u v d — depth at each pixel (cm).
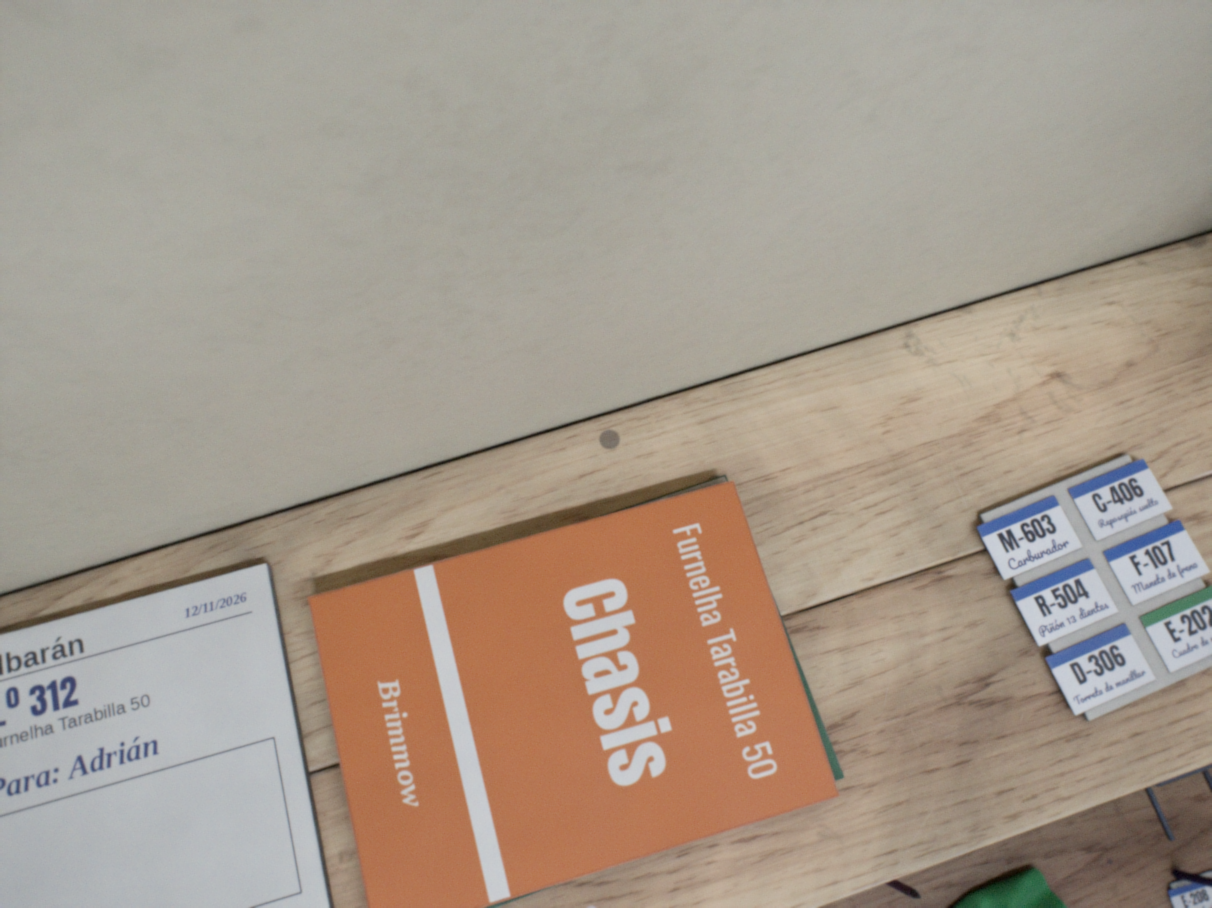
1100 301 50.3
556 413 46.3
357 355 33.1
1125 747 43.7
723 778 41.5
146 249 23.6
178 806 41.6
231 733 42.5
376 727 41.9
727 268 36.2
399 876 40.1
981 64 27.9
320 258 26.5
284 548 45.8
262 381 32.7
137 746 42.3
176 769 42.0
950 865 86.3
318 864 41.0
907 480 47.3
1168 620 44.9
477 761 41.5
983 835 42.5
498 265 30.2
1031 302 50.2
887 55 25.9
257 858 41.0
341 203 24.3
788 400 48.4
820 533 46.4
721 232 33.0
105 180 20.8
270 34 18.4
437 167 24.2
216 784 41.9
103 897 40.5
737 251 35.0
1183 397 48.8
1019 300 50.3
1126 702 43.8
